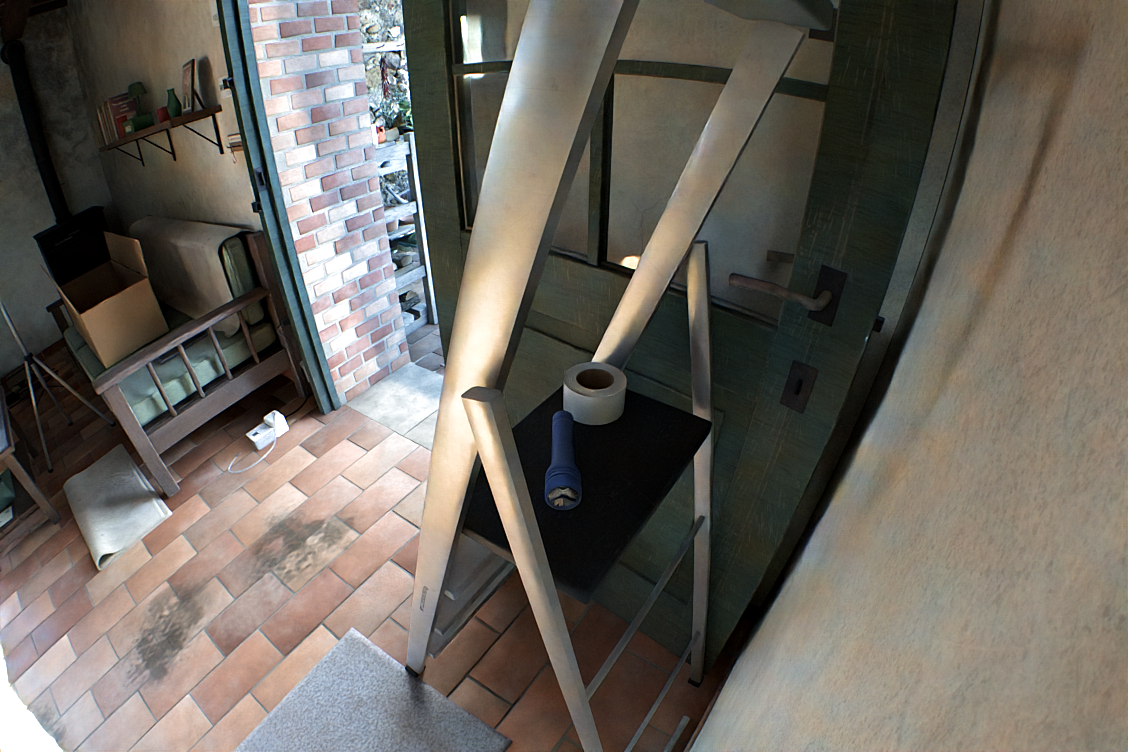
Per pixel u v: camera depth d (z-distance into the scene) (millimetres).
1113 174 101
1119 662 62
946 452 257
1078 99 127
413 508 1766
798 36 376
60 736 1029
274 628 1401
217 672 1275
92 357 1893
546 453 697
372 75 2955
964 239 364
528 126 236
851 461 749
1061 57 143
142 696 1185
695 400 775
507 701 1273
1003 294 222
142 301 1819
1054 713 76
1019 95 226
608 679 1315
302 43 1272
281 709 1213
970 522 182
